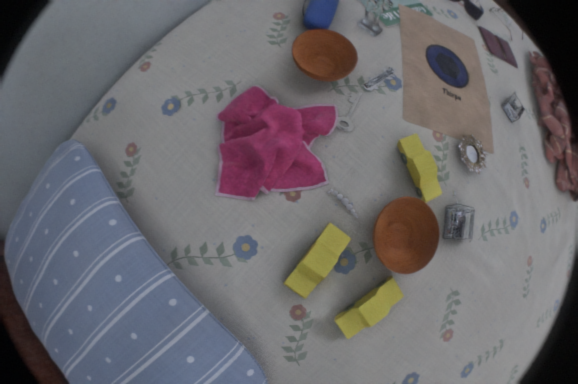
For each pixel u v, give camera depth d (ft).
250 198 1.471
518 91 1.622
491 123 1.562
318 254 1.325
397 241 1.428
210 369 1.054
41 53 1.032
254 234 1.477
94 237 1.115
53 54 1.138
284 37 1.659
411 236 1.424
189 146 1.551
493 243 1.456
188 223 1.487
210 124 1.569
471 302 1.402
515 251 1.452
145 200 1.510
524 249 1.453
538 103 1.558
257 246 1.464
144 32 1.754
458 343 1.358
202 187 1.516
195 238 1.472
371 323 1.269
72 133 1.844
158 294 1.116
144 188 1.521
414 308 1.403
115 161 1.545
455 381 1.302
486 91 1.600
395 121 1.563
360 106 1.569
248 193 1.480
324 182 1.497
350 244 1.461
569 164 1.315
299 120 1.420
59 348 0.953
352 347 1.372
